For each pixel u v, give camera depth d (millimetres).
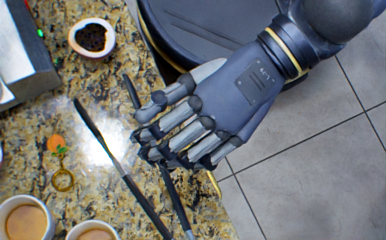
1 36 759
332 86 1860
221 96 653
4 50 756
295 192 1785
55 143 825
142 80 859
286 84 1737
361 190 1808
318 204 1786
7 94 798
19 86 768
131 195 827
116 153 835
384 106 1867
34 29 779
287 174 1792
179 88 659
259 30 1588
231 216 1750
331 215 1784
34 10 861
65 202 815
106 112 845
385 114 1862
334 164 1814
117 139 839
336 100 1853
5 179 811
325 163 1812
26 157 820
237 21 1586
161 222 802
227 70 662
